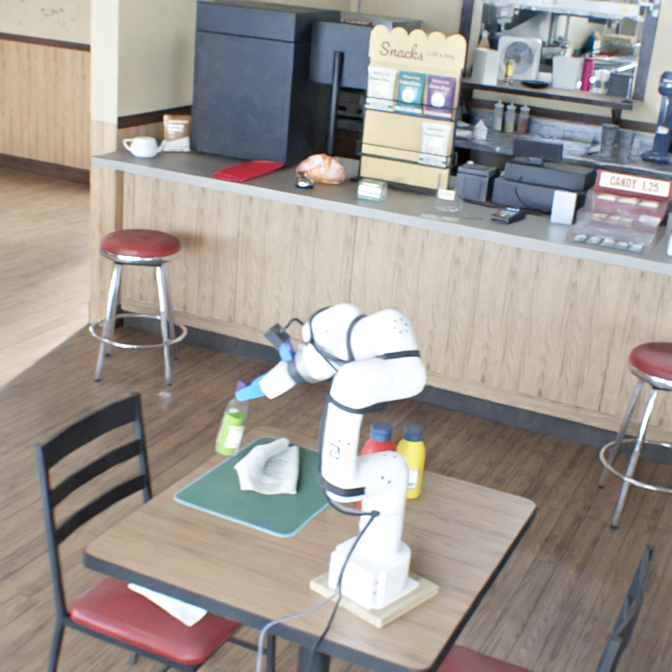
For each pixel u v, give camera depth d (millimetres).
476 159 7229
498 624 3409
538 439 4757
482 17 7845
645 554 2230
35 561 3524
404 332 1983
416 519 2453
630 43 14178
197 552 2245
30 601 3316
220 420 4666
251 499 2467
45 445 2470
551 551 3859
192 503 2428
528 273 4635
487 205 4827
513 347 4756
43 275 6357
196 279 5369
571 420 4727
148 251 4760
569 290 4579
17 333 5438
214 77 5219
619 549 3913
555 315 4635
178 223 5324
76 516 2618
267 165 5091
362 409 1928
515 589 3606
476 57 6877
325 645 2007
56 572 2539
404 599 2113
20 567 3485
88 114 8475
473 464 4468
